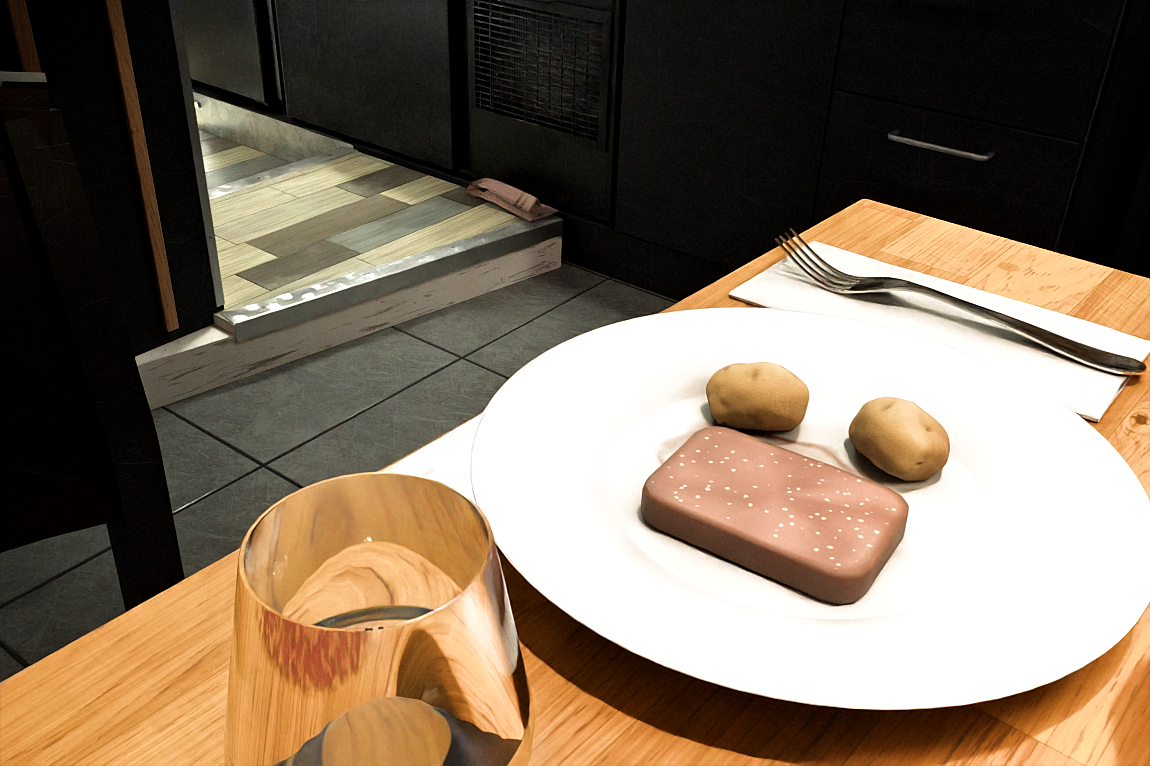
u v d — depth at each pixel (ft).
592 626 1.215
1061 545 1.373
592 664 1.279
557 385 1.658
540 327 7.205
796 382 1.596
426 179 8.413
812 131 6.435
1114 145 5.761
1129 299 2.141
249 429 6.095
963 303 1.992
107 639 1.293
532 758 1.162
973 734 1.208
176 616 1.327
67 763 1.143
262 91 9.480
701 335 1.807
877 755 1.179
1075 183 5.735
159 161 5.852
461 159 8.447
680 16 6.679
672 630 1.219
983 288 2.166
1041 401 1.653
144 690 1.228
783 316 1.864
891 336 1.815
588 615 1.231
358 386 6.513
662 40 6.822
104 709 1.204
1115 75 5.409
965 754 1.185
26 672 1.247
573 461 1.515
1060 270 2.247
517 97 8.023
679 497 1.427
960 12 5.670
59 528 2.467
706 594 1.318
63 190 2.220
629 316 7.374
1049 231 5.822
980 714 1.233
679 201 7.215
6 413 2.331
